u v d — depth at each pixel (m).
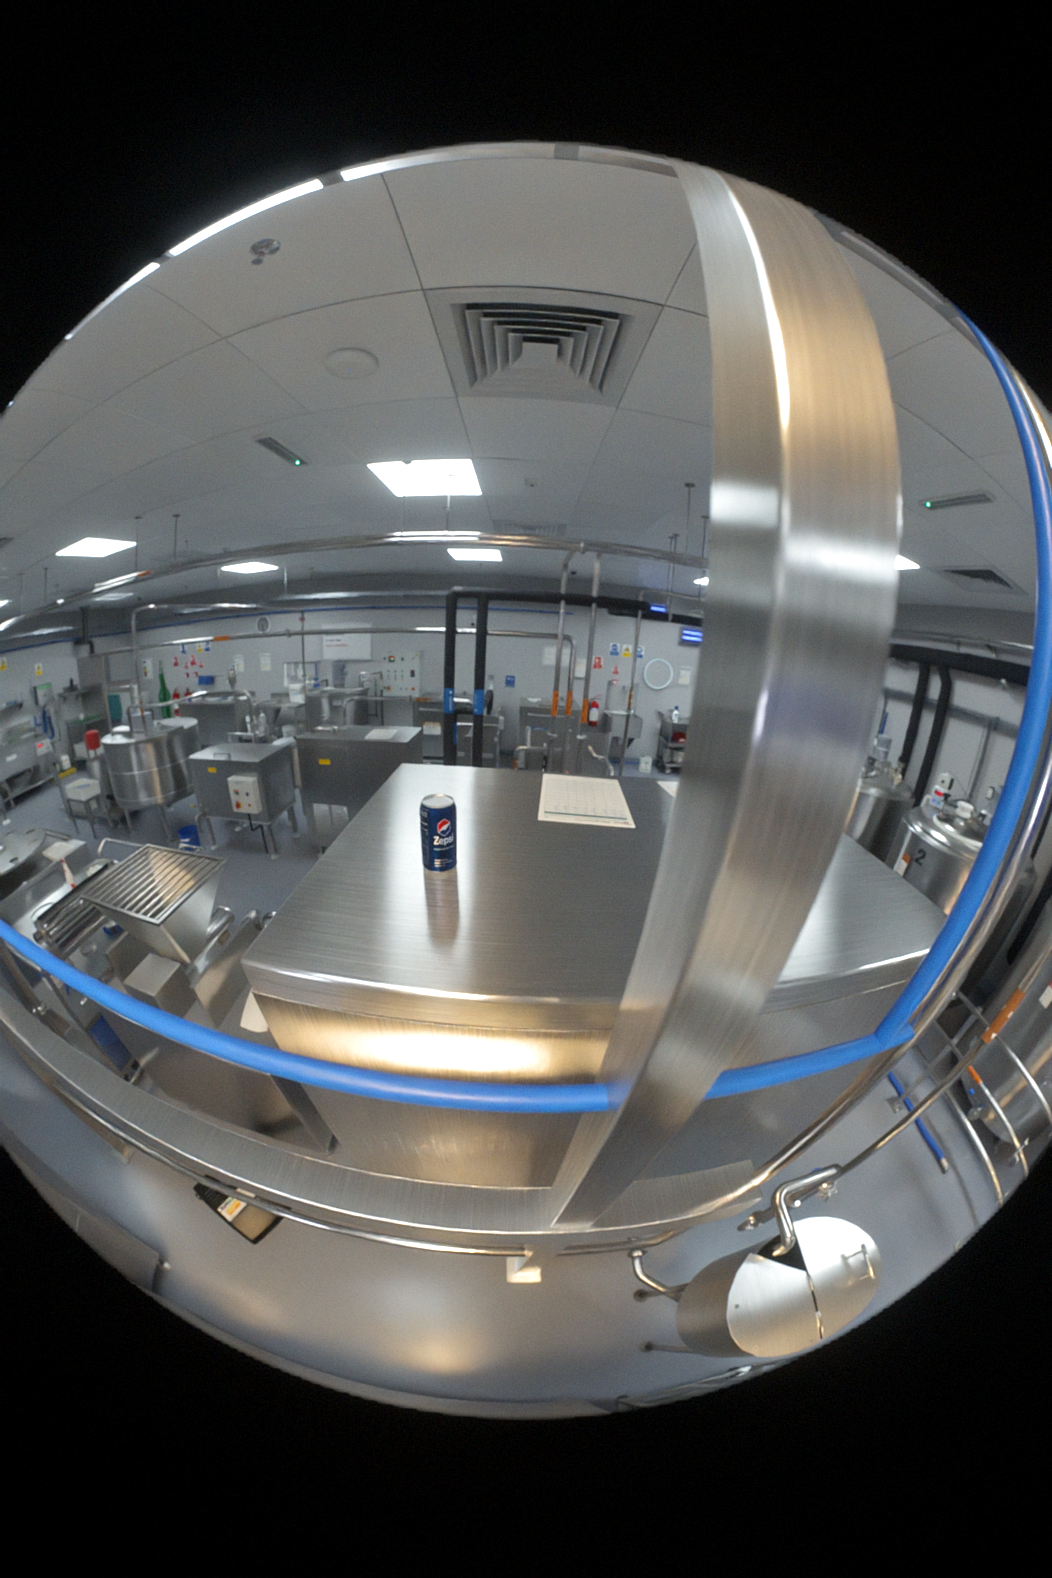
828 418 0.084
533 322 0.716
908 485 0.975
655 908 0.208
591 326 0.695
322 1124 1.086
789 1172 1.057
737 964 0.162
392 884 0.598
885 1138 0.458
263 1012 0.438
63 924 0.994
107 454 0.813
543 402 1.125
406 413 1.189
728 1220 0.917
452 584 5.667
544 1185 0.679
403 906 0.551
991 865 0.181
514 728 6.463
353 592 5.349
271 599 5.313
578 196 0.227
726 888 0.146
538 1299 0.685
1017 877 0.182
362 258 0.379
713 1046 0.187
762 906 0.151
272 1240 0.716
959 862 1.468
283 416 1.054
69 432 0.518
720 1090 0.245
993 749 1.929
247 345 0.584
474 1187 0.426
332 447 1.412
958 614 2.157
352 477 1.816
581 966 0.465
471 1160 0.607
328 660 6.020
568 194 0.223
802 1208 0.872
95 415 0.534
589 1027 0.433
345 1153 1.174
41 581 2.020
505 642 5.989
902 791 2.404
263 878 2.936
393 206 0.229
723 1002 0.172
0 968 0.820
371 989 0.410
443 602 5.760
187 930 0.946
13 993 0.884
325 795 3.114
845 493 0.094
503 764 5.870
